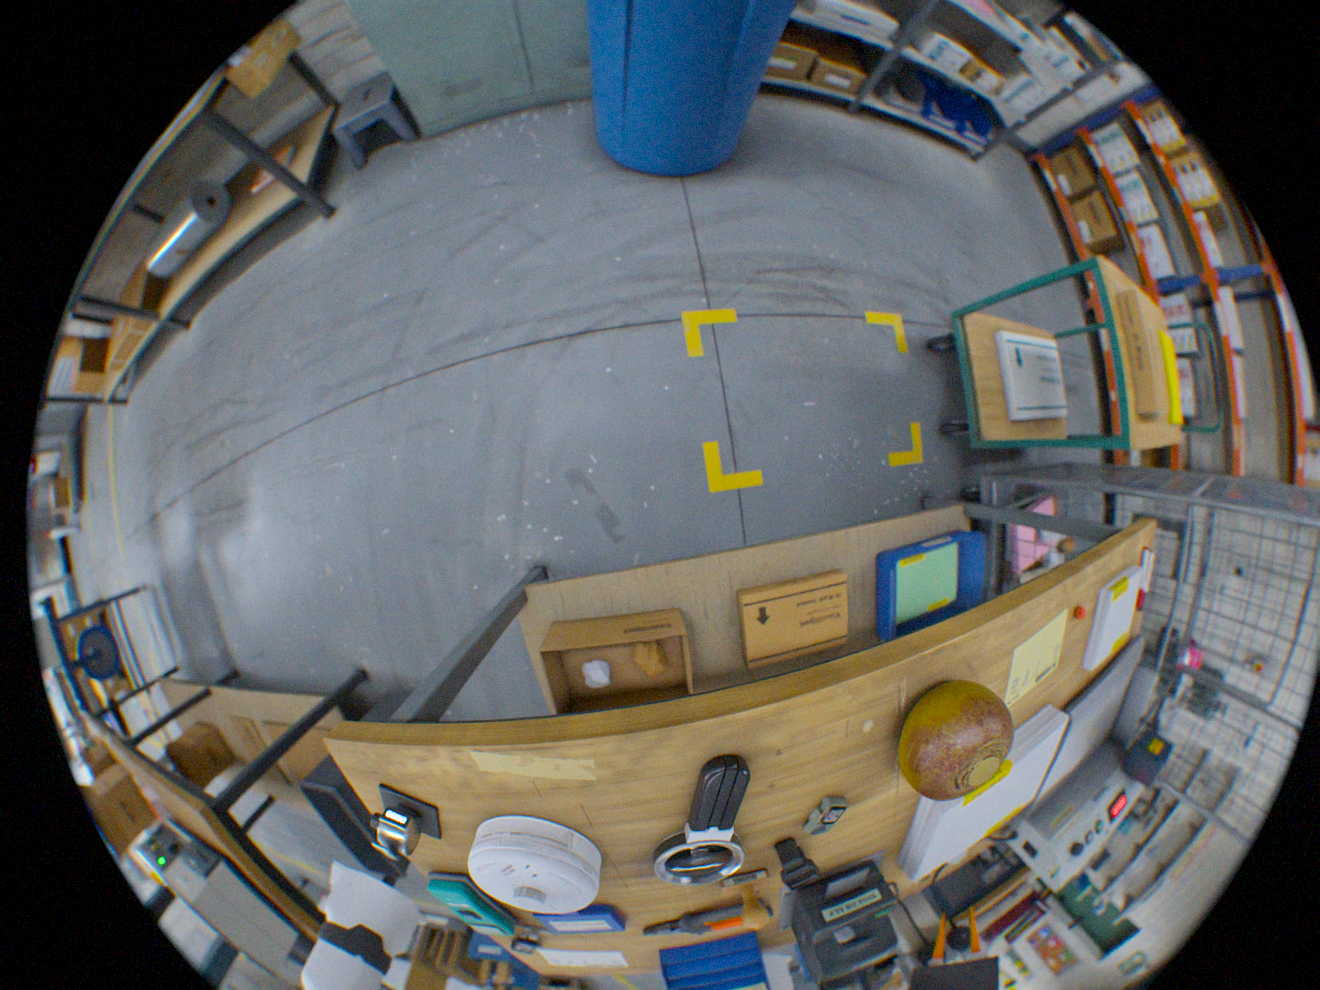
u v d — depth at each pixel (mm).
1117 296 349
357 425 922
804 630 920
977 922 655
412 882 1288
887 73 640
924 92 659
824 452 1129
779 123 884
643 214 927
